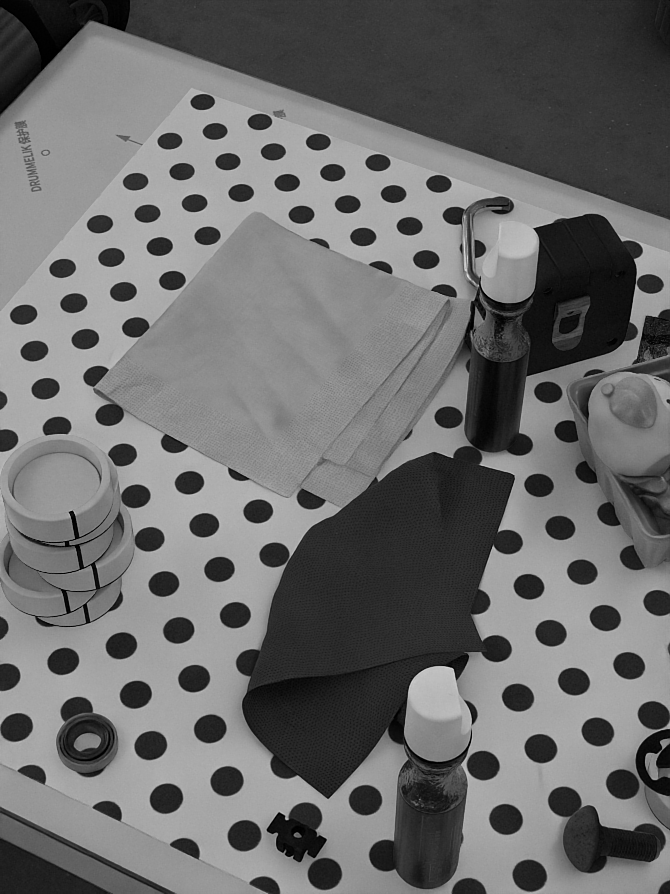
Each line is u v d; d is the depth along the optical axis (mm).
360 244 1142
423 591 969
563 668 945
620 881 869
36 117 1217
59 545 898
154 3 2821
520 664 946
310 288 1111
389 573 975
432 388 1063
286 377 1066
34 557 904
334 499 1013
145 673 942
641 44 2760
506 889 867
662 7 2702
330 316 1097
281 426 1042
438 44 2759
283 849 874
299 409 1050
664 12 2705
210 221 1154
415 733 759
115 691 935
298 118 1218
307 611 950
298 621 943
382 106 2669
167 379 1063
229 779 903
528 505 1012
